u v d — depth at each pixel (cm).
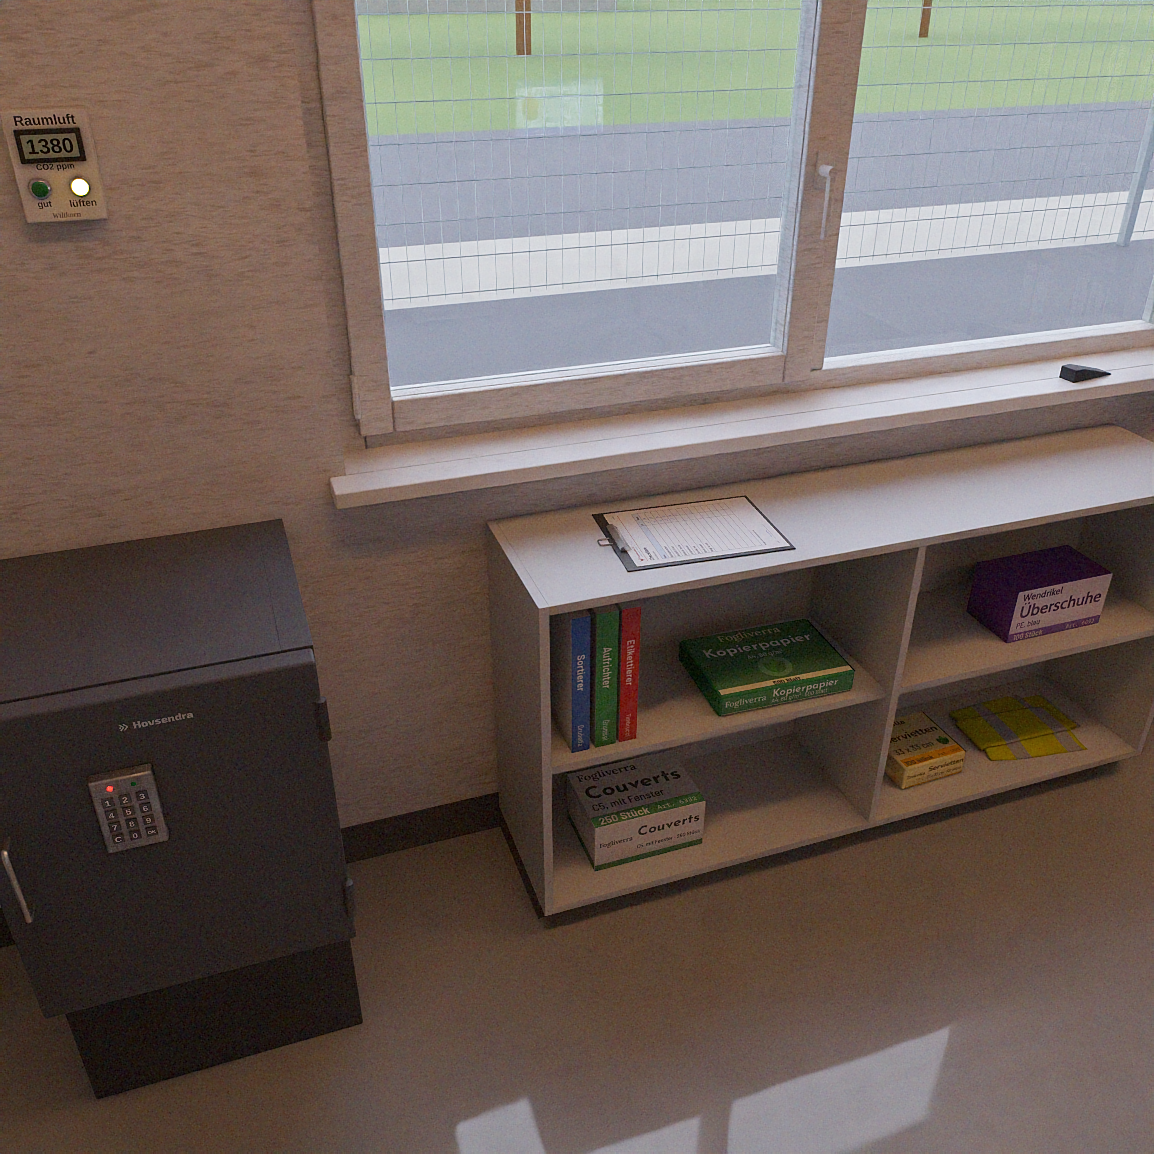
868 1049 191.5
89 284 159.7
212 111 154.2
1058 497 210.8
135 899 156.4
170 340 167.4
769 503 208.2
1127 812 245.1
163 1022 179.1
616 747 199.5
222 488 181.7
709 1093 184.0
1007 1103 182.5
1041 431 239.2
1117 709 256.0
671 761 230.1
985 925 216.2
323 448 184.3
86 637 152.0
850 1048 191.7
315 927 171.0
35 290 157.6
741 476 217.2
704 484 215.1
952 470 221.9
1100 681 259.7
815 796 238.1
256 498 184.6
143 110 151.3
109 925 157.0
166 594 162.3
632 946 211.4
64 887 151.2
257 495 184.4
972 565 250.6
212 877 159.2
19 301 157.6
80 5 143.0
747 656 216.6
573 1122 179.3
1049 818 243.3
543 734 187.5
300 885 165.7
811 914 218.6
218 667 145.9
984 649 228.3
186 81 151.4
